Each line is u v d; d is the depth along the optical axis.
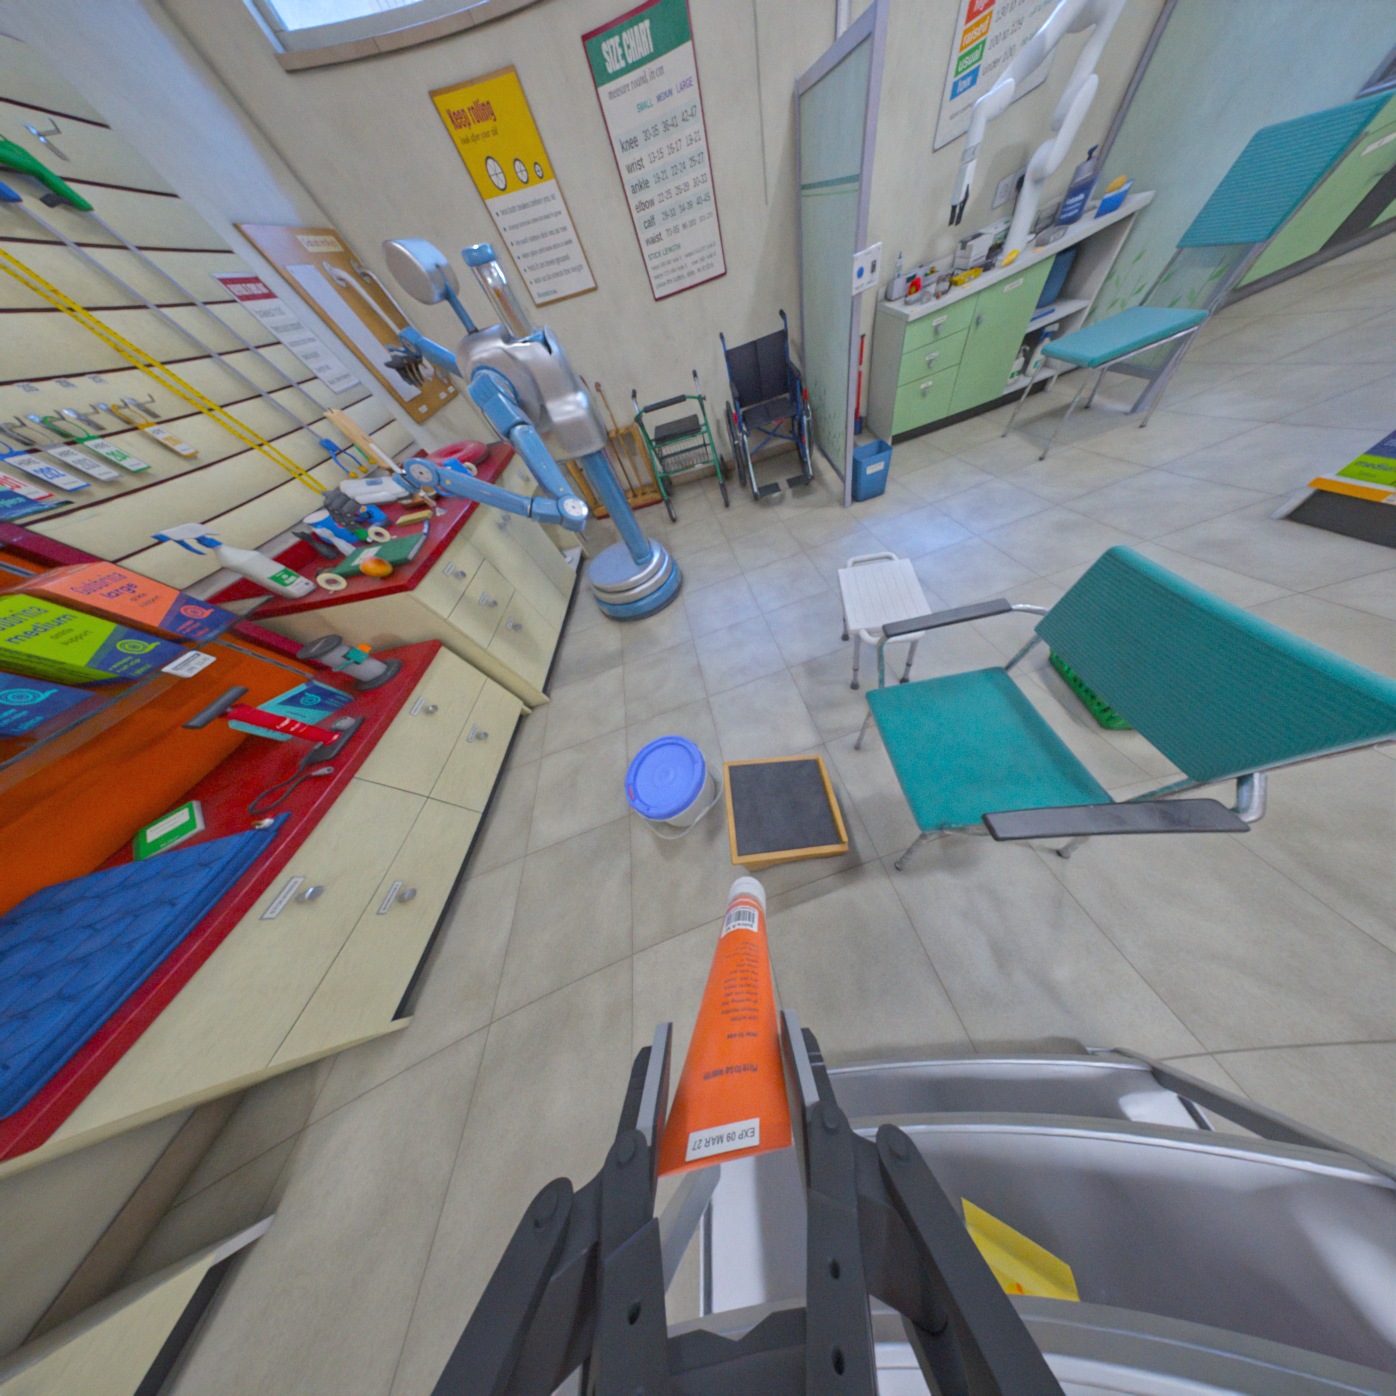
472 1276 0.991
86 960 0.927
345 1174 1.140
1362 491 1.581
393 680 1.424
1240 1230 0.522
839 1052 1.006
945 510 2.329
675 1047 1.079
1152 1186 0.536
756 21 2.111
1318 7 1.948
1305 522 1.711
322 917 1.111
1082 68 2.128
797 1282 0.541
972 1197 0.544
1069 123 2.155
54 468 1.247
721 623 2.138
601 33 2.077
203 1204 1.200
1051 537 1.977
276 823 1.091
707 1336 0.097
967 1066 0.816
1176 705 0.699
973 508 2.277
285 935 1.054
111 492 1.320
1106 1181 0.540
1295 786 1.185
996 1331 0.098
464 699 1.621
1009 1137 0.560
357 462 1.911
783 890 1.231
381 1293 1.023
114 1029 0.880
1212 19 2.198
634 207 2.360
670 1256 0.447
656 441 2.723
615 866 1.402
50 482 1.235
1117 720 1.271
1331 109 1.828
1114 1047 0.951
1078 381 2.879
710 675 1.900
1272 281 2.899
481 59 2.106
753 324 2.757
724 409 2.797
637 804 1.265
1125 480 2.116
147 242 1.633
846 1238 0.102
